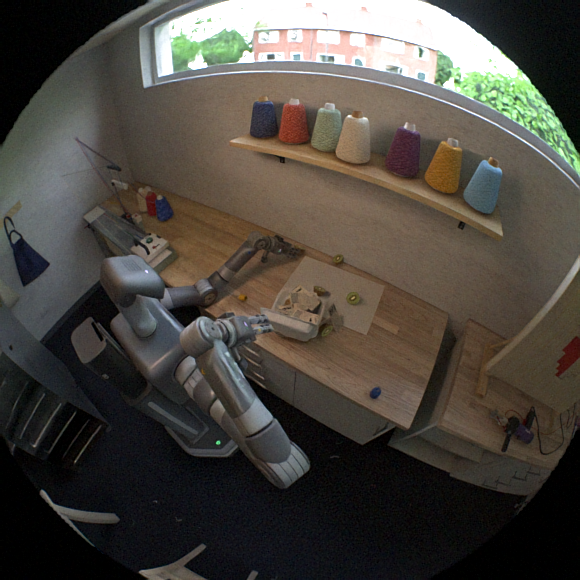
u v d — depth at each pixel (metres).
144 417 1.485
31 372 0.815
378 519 1.079
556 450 0.508
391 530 1.013
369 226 1.095
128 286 0.521
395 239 1.058
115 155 1.761
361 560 0.887
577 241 0.482
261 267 1.296
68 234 1.698
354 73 0.732
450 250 0.922
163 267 1.282
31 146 0.982
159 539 0.929
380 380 0.927
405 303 1.156
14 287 1.318
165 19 0.772
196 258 1.342
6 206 1.002
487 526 0.795
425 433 1.059
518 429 0.638
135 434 1.398
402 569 0.765
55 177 1.350
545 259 0.641
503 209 0.673
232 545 0.981
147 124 1.424
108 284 0.533
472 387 0.835
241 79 0.895
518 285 0.788
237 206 1.508
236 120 1.077
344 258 1.307
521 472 0.672
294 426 1.505
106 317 1.994
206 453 1.168
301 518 1.121
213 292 1.097
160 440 1.396
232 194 1.460
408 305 1.148
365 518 1.095
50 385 0.960
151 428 1.441
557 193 0.472
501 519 0.774
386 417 0.834
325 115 0.726
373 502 1.160
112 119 1.532
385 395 0.888
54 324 1.832
